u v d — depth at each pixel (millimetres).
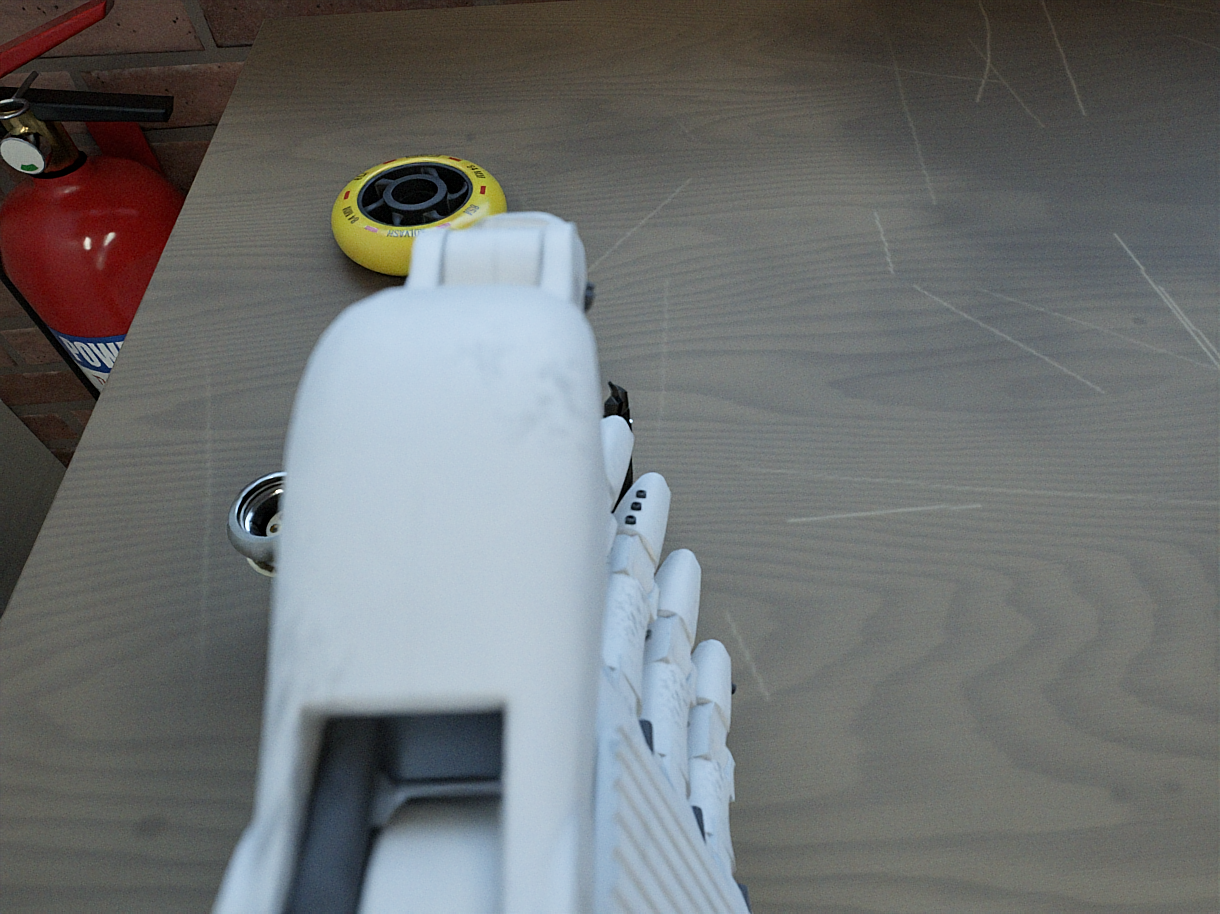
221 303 361
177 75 635
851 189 410
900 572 268
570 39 524
